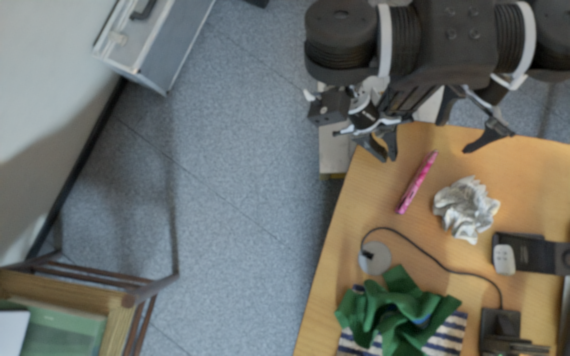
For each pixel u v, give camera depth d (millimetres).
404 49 658
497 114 907
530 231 1084
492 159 1108
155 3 1582
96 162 1843
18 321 1235
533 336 1051
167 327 1755
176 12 1648
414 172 1103
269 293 1774
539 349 895
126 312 1332
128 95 1882
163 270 1785
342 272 1069
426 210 1090
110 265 1787
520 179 1101
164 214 1815
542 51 673
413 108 1057
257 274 1784
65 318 1276
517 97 1886
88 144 1802
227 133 1861
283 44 1915
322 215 1816
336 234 1082
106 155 1847
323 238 1804
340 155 1376
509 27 654
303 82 1892
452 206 1065
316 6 679
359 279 1067
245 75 1896
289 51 1911
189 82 1891
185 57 1885
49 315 1277
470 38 631
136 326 1440
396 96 977
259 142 1857
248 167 1842
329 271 1070
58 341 1267
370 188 1097
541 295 1064
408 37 652
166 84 1826
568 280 1043
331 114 828
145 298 1417
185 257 1792
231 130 1863
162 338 1750
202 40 1916
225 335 1752
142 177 1835
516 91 1890
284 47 1913
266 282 1780
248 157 1848
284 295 1773
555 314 1058
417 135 1115
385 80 1399
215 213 1816
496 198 1095
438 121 990
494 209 1071
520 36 655
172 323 1758
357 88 873
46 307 1304
